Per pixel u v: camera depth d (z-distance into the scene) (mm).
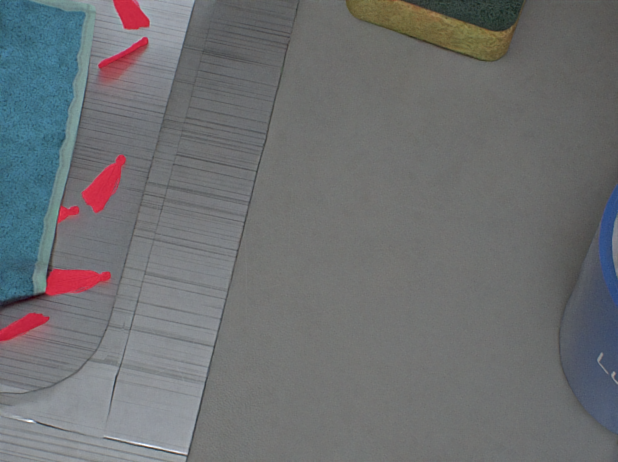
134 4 868
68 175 835
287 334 642
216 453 625
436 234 658
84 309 811
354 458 626
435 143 672
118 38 862
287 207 660
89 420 626
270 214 659
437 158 670
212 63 679
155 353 636
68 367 800
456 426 632
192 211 656
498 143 673
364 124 674
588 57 687
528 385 638
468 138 673
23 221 821
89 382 631
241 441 627
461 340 644
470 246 657
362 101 677
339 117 675
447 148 671
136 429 625
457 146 672
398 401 634
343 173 666
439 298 649
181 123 670
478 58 683
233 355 639
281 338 642
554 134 675
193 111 671
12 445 622
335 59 684
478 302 649
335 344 641
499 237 659
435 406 634
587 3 696
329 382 636
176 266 648
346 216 660
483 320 647
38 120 842
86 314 810
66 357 802
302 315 645
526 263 655
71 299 812
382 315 646
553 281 653
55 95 847
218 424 629
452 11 659
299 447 627
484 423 632
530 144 673
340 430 630
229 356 638
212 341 638
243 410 631
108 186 832
